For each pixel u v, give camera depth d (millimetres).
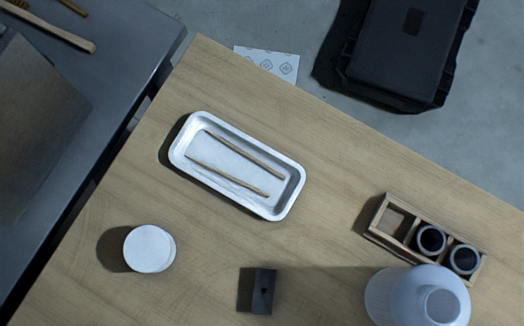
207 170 825
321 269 801
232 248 806
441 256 781
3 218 750
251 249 806
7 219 762
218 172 819
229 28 1782
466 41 1781
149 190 821
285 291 795
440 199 823
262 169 827
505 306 794
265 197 818
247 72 858
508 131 1724
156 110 845
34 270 1443
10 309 1424
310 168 830
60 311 787
